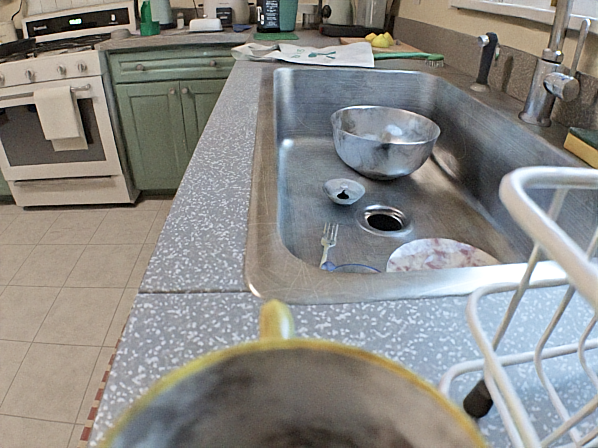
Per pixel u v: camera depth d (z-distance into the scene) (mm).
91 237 1726
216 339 196
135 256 1618
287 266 245
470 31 873
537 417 153
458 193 727
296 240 589
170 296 222
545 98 513
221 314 212
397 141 864
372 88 860
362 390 87
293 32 1530
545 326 202
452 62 952
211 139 440
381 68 844
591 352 183
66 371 1093
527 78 645
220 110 539
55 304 1342
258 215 296
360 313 215
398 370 78
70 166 1742
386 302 222
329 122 902
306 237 600
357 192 698
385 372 80
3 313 1272
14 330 1209
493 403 149
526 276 127
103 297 1394
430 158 862
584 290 64
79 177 1784
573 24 491
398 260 530
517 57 668
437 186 760
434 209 683
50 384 1043
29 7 1784
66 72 1476
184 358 185
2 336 1178
